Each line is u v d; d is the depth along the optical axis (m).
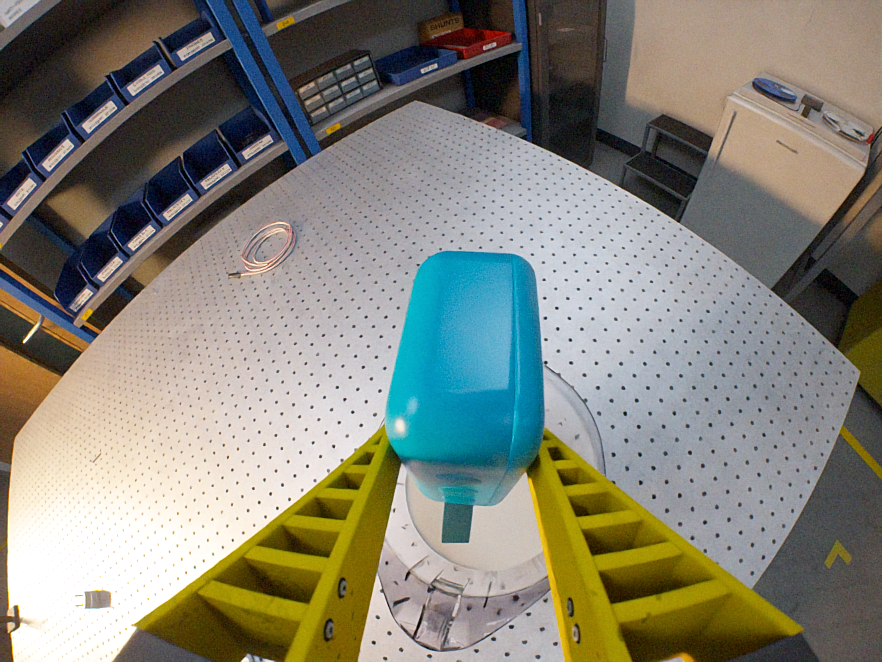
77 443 0.565
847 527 0.683
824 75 0.670
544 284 0.509
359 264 0.612
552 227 0.563
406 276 0.573
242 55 0.630
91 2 0.388
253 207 0.825
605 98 1.758
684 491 0.323
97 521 0.450
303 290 0.612
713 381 0.376
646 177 1.537
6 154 0.545
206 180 0.824
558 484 0.072
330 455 0.444
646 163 1.579
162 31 0.672
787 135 0.695
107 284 0.774
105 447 0.538
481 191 0.646
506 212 0.602
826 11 0.512
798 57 0.715
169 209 0.798
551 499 0.069
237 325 0.609
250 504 0.426
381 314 0.544
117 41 0.599
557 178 0.626
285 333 0.570
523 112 1.348
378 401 0.470
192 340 0.622
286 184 0.841
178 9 0.653
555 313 0.480
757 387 0.353
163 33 0.678
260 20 0.842
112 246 0.894
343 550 0.056
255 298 0.634
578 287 0.493
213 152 0.952
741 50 0.902
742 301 0.417
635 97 1.578
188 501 0.444
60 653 0.302
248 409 0.508
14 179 0.505
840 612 0.545
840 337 1.004
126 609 0.353
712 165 1.005
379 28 1.104
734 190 1.012
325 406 0.483
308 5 0.702
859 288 0.983
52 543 0.437
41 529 0.460
